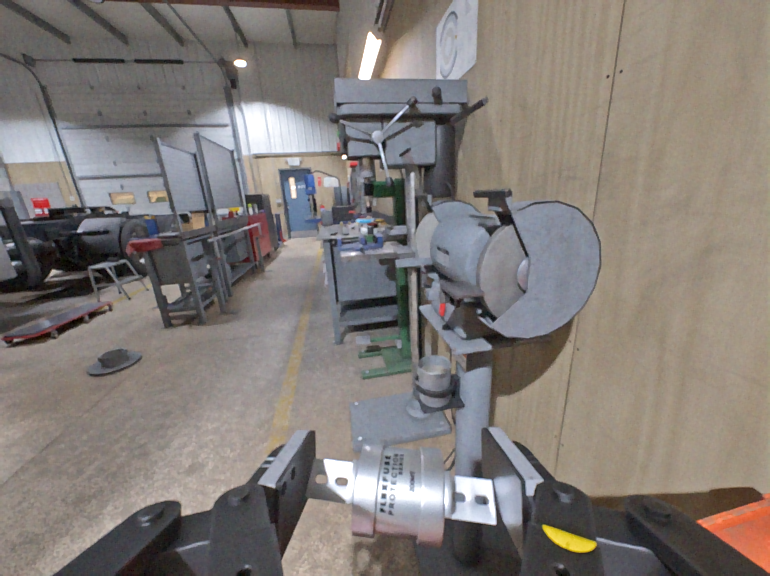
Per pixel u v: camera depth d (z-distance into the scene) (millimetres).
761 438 411
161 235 2727
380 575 928
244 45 7677
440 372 745
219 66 7465
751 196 396
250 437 1510
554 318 502
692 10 436
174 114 7869
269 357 2284
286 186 9089
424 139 1127
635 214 553
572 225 458
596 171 624
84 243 4580
